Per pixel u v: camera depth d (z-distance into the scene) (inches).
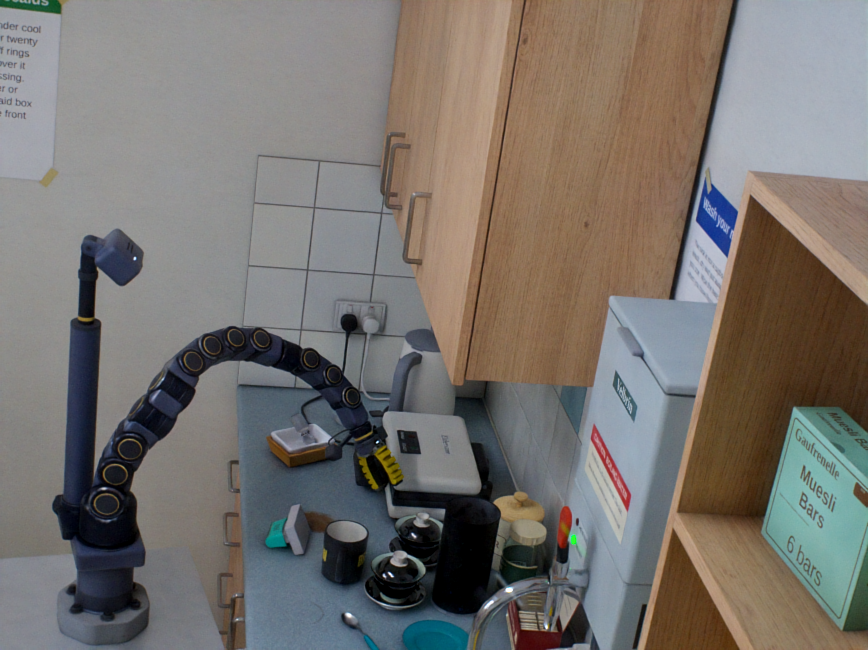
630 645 74.70
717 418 51.09
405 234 102.94
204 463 138.43
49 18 119.60
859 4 68.08
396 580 103.61
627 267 88.62
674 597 54.01
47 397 133.43
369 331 133.26
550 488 113.96
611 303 78.18
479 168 86.55
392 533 114.60
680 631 54.69
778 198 45.48
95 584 102.23
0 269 127.85
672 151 85.94
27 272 128.31
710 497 52.41
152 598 108.86
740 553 50.34
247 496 116.89
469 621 104.84
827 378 51.05
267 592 104.84
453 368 90.17
